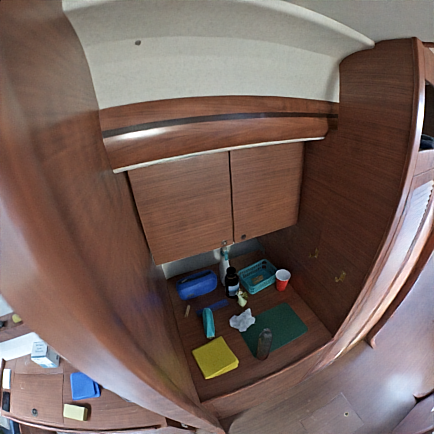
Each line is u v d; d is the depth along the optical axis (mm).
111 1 148
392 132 392
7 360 645
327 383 1135
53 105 137
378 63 350
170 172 608
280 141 550
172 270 1205
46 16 93
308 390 1126
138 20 212
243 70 401
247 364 717
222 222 756
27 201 79
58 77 145
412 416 496
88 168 228
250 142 501
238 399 753
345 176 590
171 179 619
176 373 406
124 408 608
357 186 552
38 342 737
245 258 1310
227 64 376
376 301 791
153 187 610
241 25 281
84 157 218
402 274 820
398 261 642
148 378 176
